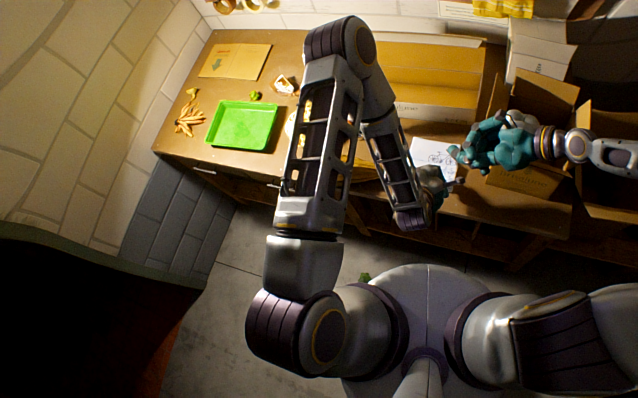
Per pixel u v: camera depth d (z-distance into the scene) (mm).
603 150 617
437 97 1367
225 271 2367
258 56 1701
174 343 2282
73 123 1278
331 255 528
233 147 1545
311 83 583
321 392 1937
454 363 597
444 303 664
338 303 529
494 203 1171
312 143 561
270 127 1489
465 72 1258
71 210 1357
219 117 1621
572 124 947
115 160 1548
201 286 2320
